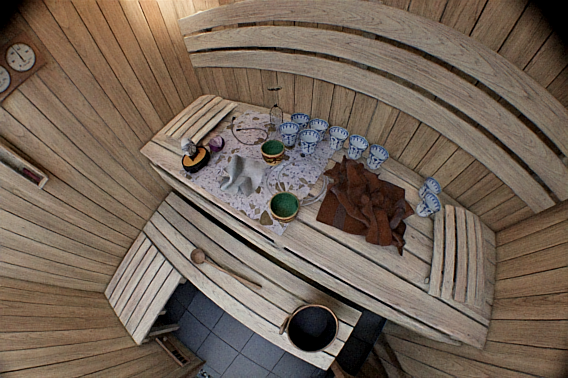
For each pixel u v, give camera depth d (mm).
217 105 804
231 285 908
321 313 810
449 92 287
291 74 606
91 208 646
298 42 428
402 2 189
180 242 1024
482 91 217
